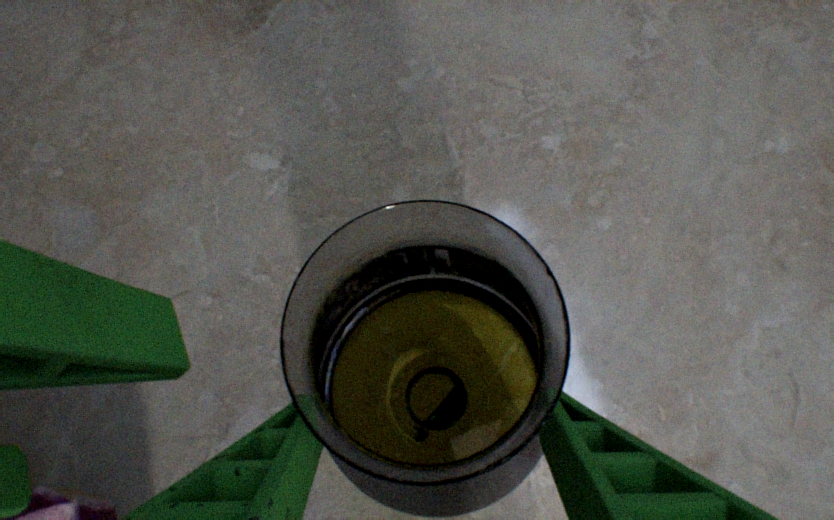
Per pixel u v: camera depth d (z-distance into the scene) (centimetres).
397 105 28.8
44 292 8.7
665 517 9.6
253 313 26.6
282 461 11.3
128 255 27.7
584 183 27.2
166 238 27.8
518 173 27.5
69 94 30.2
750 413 24.2
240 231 27.7
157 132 29.3
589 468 10.7
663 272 25.9
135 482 25.1
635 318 25.5
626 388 24.8
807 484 23.4
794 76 27.9
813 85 27.7
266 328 26.4
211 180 28.4
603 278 26.0
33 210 28.6
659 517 9.6
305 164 28.3
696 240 26.2
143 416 25.8
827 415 24.0
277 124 29.0
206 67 30.0
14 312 8.1
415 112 28.6
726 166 26.9
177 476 25.0
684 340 25.1
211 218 27.9
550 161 27.6
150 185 28.6
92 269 27.6
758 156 27.0
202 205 28.1
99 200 28.5
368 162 28.1
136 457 25.3
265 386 25.7
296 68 29.7
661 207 26.7
